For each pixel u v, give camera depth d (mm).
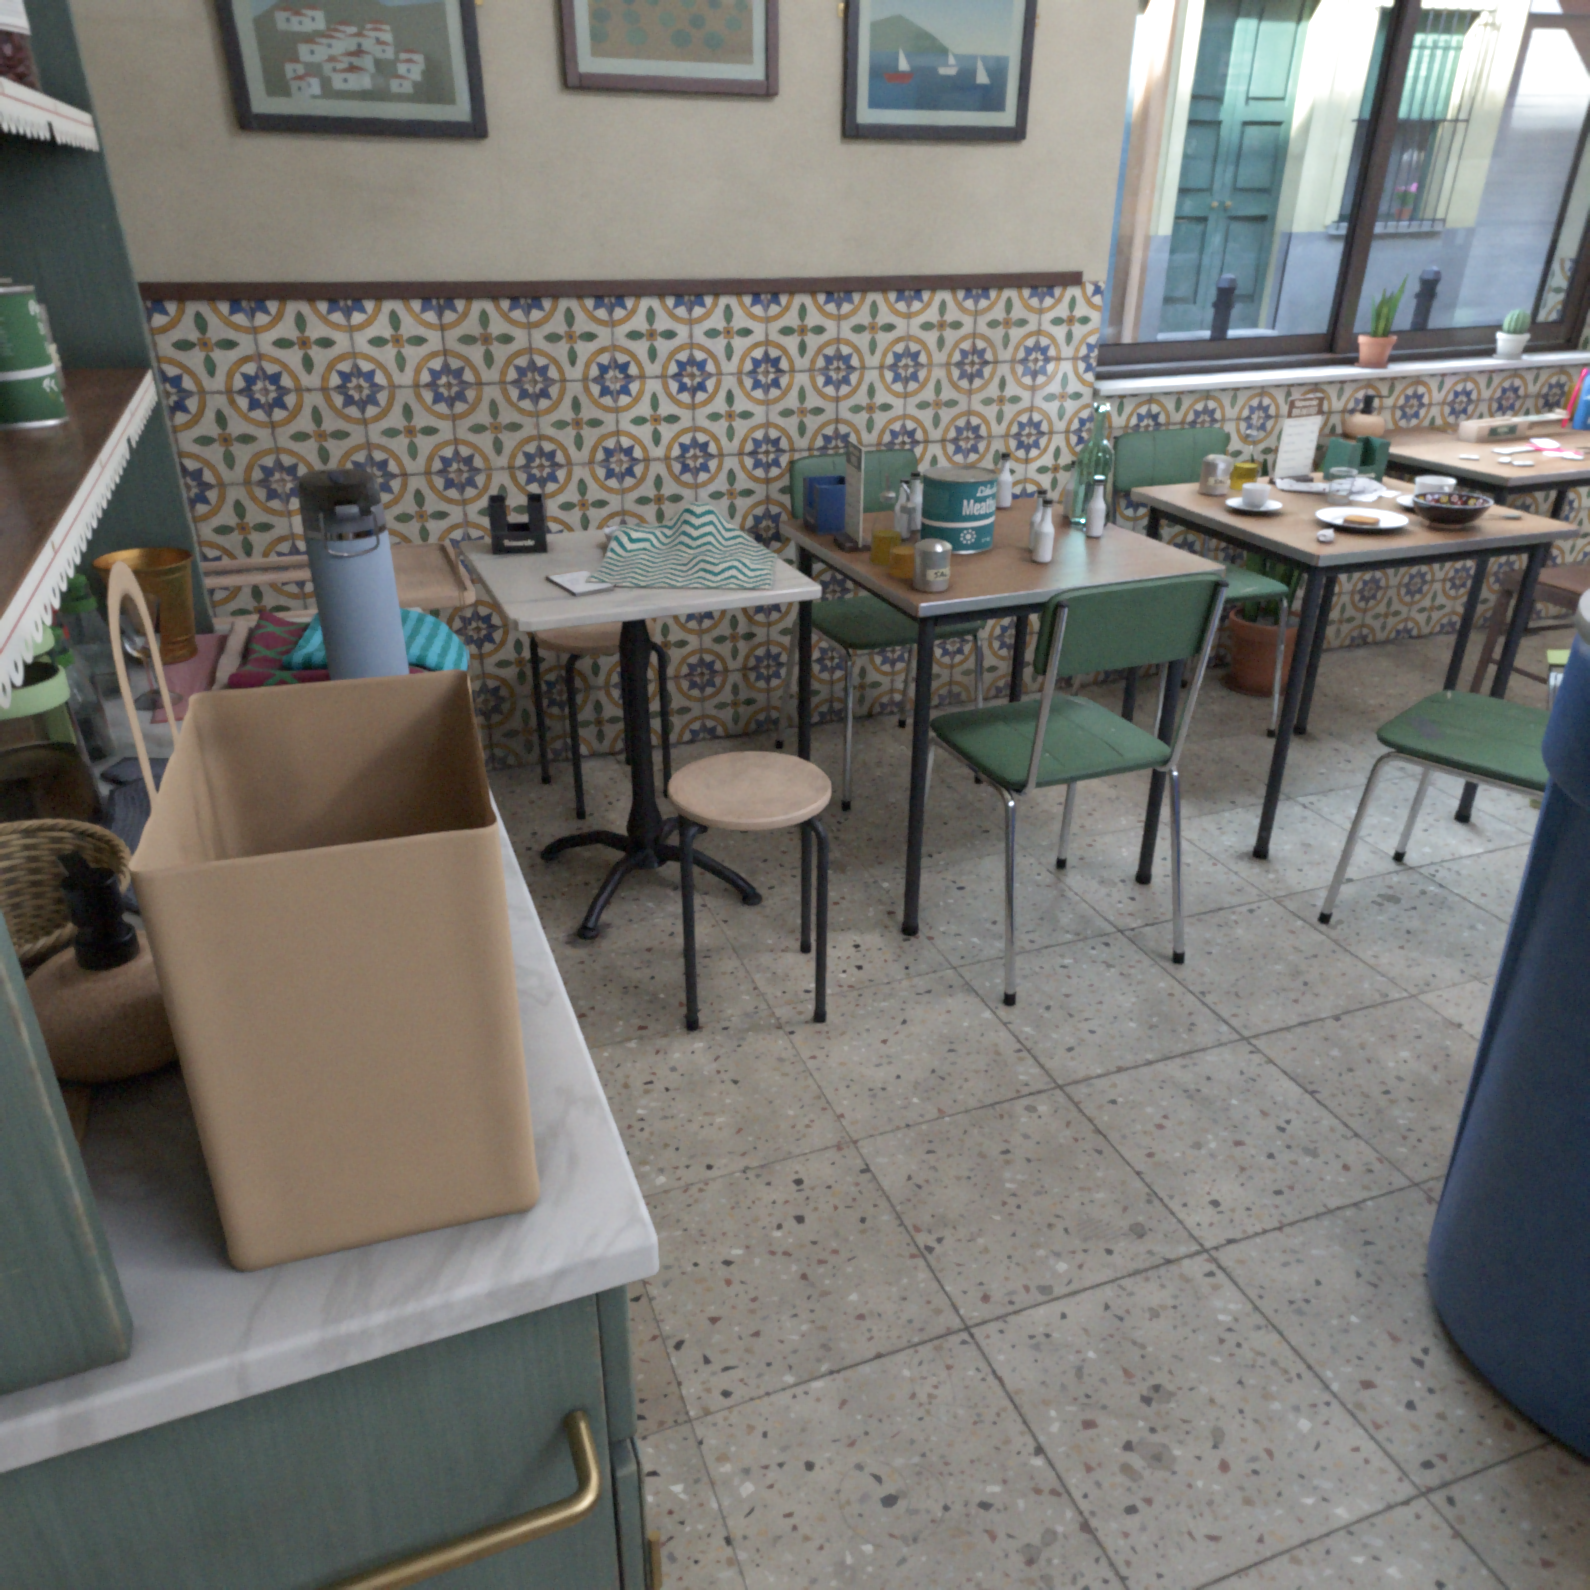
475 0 2641
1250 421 3794
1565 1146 1463
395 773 794
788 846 2984
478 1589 763
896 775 3357
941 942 2602
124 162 2546
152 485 1495
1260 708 3812
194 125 2561
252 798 774
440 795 809
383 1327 629
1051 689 2155
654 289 2996
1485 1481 1531
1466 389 4045
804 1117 2105
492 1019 629
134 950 794
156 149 2556
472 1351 682
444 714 787
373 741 781
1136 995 2434
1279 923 2681
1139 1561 1434
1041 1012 2381
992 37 3043
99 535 1497
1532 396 4158
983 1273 1804
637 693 2616
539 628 2186
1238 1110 2131
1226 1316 1742
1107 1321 1731
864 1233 1871
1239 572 3532
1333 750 3524
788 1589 1402
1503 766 2350
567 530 3173
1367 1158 2029
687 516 2663
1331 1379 1654
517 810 3152
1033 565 2494
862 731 3634
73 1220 562
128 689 585
